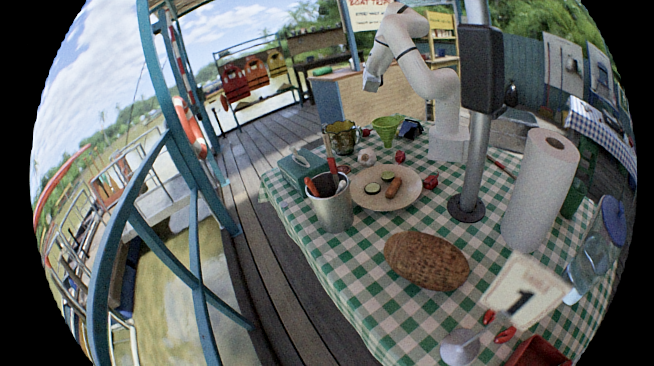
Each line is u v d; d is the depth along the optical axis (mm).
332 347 851
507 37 2224
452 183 556
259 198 876
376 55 668
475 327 253
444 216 473
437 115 609
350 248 465
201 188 1355
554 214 248
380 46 633
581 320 107
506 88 2561
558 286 78
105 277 208
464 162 614
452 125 592
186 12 2565
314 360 801
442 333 268
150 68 853
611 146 458
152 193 2724
